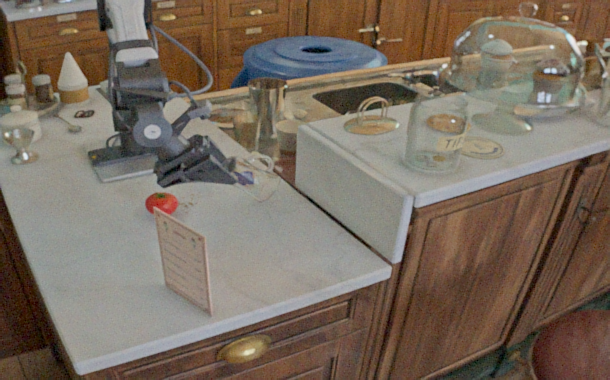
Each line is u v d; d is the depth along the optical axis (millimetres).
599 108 1287
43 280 942
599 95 1364
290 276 977
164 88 965
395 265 1165
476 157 1042
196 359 941
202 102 994
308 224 1111
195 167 990
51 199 1160
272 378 1077
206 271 829
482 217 1249
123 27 980
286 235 1079
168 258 890
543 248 1481
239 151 1359
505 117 1211
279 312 927
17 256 1534
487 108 1249
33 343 1742
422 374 1593
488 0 3915
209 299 864
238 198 1184
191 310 897
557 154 1070
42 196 1169
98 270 972
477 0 3888
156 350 843
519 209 1309
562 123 1198
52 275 954
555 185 1333
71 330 844
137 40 968
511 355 1771
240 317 892
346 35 3531
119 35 973
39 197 1165
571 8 4379
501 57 1138
